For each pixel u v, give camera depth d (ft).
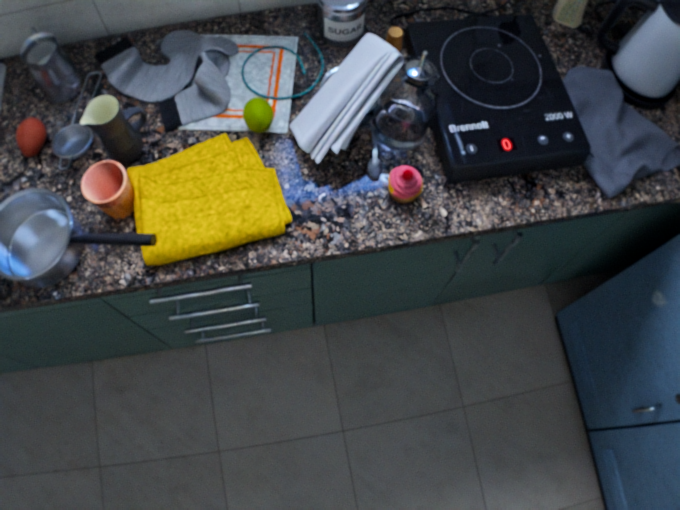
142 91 3.398
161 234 2.933
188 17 3.619
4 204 2.851
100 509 5.049
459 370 5.678
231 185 3.073
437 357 5.726
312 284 4.192
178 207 3.020
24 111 3.365
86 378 5.534
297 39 3.587
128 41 3.556
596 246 4.497
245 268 3.005
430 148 3.312
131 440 5.320
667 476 3.858
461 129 3.129
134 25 3.572
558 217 3.167
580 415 5.512
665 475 3.883
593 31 3.740
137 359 5.632
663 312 3.750
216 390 5.543
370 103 2.898
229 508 5.114
